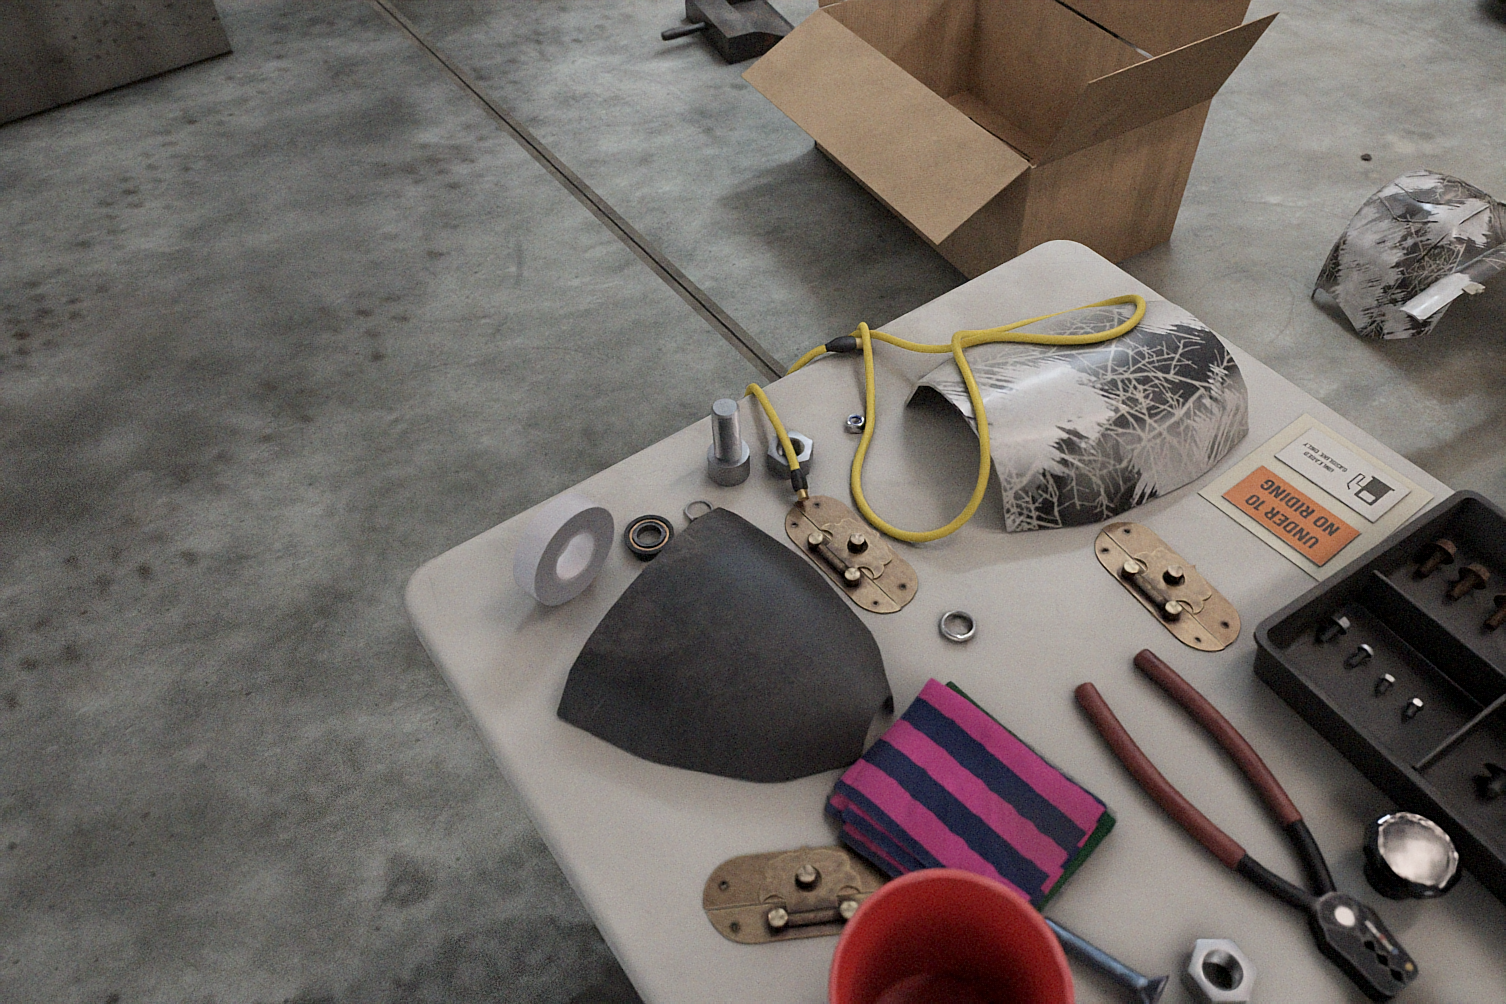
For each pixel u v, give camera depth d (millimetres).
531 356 2004
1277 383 866
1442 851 588
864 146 1982
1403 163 2327
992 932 538
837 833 639
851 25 2250
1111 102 1744
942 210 1855
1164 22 1993
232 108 2573
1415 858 585
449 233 2245
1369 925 585
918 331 914
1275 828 635
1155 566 752
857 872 623
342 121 2526
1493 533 733
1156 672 690
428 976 1313
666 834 641
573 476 1816
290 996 1301
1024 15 2272
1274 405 850
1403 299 1898
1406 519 775
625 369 1976
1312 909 593
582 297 2107
